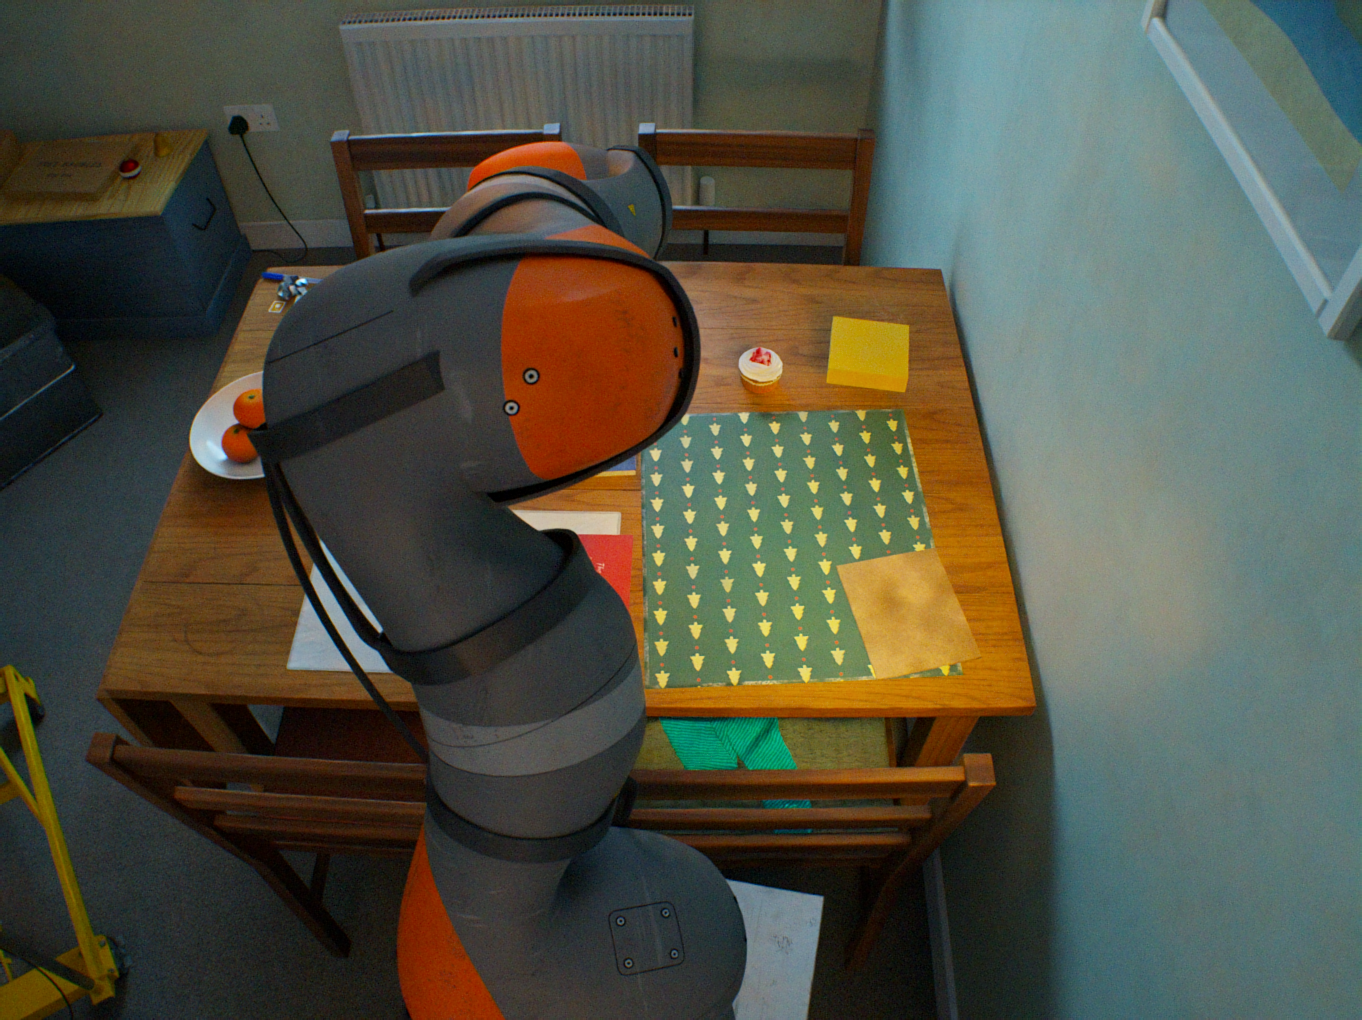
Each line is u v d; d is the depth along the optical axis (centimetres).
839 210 183.3
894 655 128.4
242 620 130.5
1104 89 106.2
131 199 239.7
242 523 140.3
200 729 140.6
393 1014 168.7
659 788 102.3
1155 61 93.1
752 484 145.5
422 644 53.7
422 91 248.2
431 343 47.1
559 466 51.1
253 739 148.5
